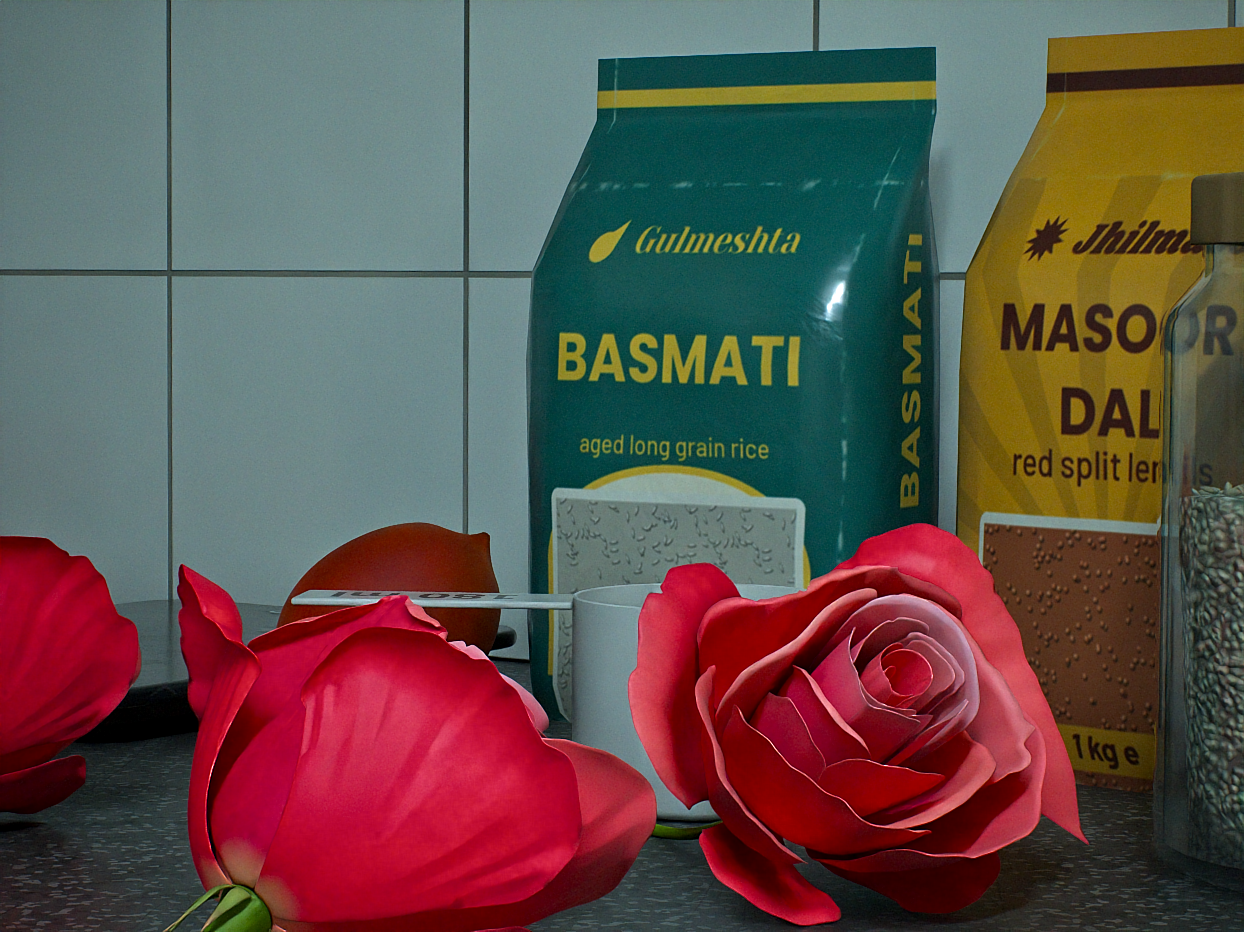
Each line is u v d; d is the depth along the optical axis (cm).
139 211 121.0
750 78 96.9
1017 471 85.0
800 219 92.3
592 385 94.1
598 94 99.8
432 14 111.7
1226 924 65.9
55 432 124.4
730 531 91.8
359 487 114.8
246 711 58.4
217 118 118.3
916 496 93.3
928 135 93.4
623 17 106.6
